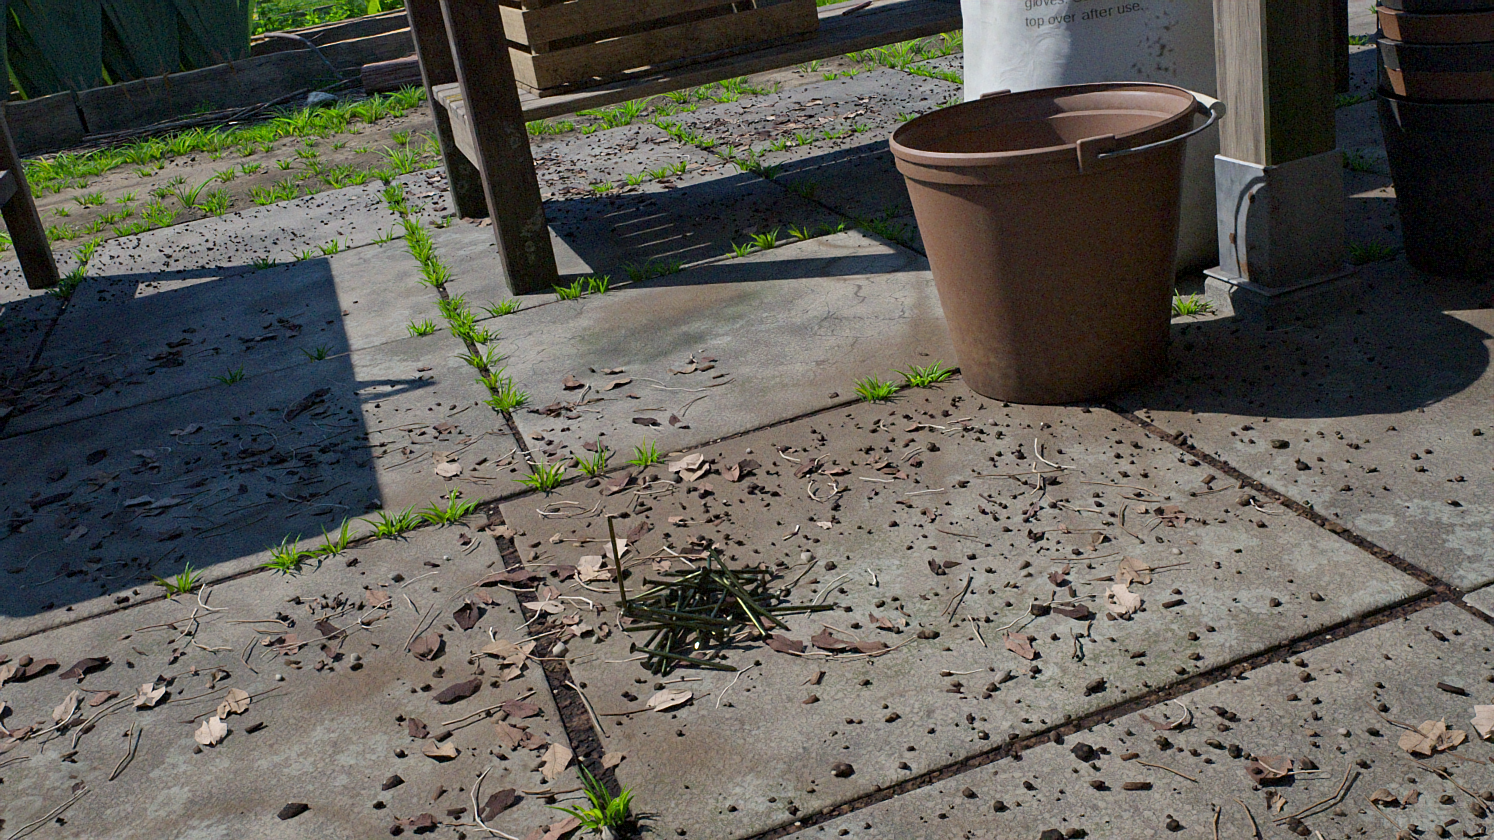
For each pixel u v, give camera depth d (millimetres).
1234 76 1470
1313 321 1491
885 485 1290
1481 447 1172
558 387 1680
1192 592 1037
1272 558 1064
